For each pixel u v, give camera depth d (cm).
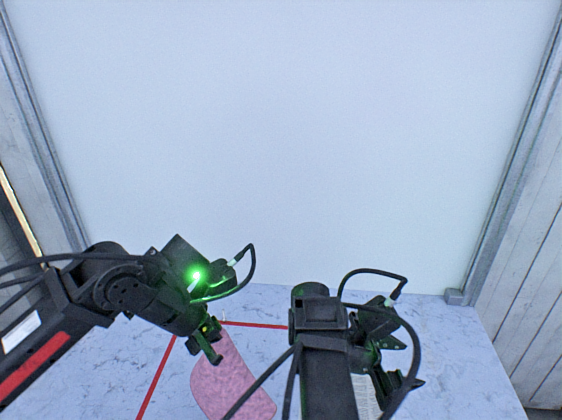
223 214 96.9
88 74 80.0
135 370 83.7
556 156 91.6
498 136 76.7
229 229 99.4
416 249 95.6
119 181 95.0
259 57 73.8
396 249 96.4
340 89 75.4
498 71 69.7
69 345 36.6
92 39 75.6
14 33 76.7
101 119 85.7
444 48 68.8
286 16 69.1
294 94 77.1
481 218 88.2
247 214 95.9
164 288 42.4
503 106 73.2
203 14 70.6
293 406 75.8
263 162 86.9
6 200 119.7
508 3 63.4
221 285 48.9
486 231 87.0
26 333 34.1
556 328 123.9
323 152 83.7
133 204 98.6
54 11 73.3
